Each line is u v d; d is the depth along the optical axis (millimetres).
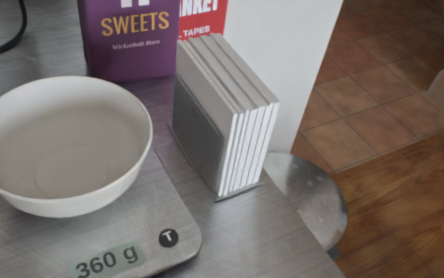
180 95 449
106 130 449
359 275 1430
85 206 355
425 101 2082
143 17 500
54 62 570
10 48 580
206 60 410
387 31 2478
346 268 1442
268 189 464
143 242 387
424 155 1835
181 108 458
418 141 1889
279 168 1021
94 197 347
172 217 407
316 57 1140
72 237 384
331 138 1849
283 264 406
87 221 396
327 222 943
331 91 2064
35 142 432
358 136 1874
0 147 405
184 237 394
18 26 615
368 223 1572
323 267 408
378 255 1487
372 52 2320
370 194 1664
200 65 404
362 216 1591
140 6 489
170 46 542
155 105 535
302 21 1019
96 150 445
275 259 409
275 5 943
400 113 2004
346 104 2010
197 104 417
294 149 1784
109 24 491
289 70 1123
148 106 532
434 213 1633
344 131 1886
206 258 402
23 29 596
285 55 1074
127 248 381
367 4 2668
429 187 1718
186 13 794
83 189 412
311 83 1211
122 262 372
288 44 1051
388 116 1982
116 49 517
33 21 627
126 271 367
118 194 375
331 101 2014
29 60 568
